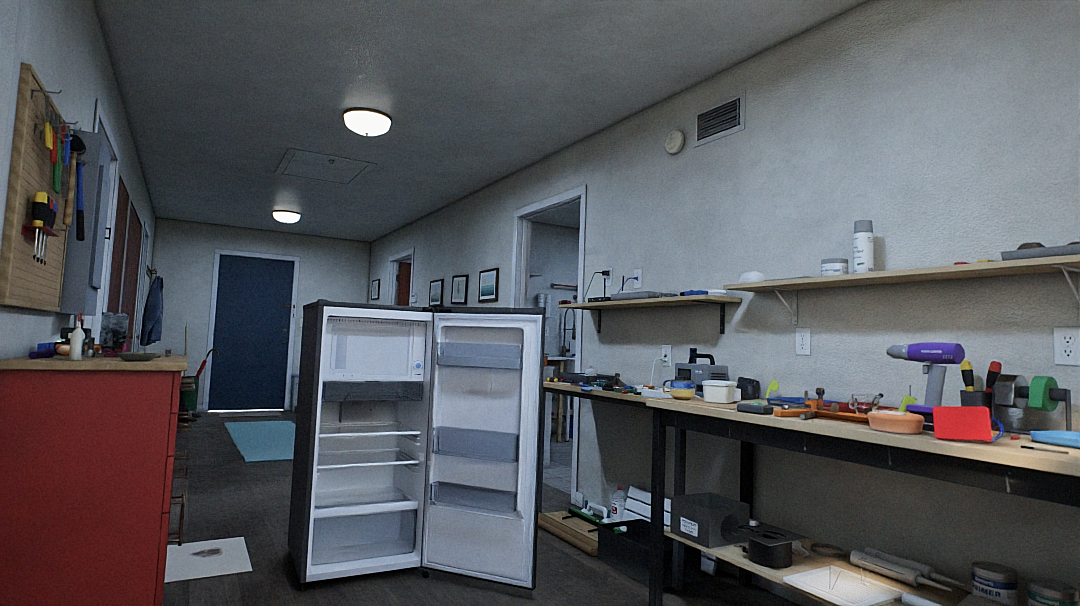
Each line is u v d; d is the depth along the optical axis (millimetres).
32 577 1688
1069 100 1842
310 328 2701
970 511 1992
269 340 8260
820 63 2602
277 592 2436
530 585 2439
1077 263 1658
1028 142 1925
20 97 1682
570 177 4294
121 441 1804
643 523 3095
